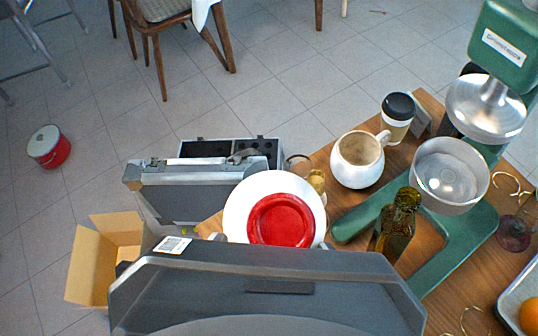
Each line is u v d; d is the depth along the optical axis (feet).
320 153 2.318
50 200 5.424
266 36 7.233
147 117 6.239
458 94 1.059
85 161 5.812
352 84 6.275
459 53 6.589
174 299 0.304
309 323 0.184
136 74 6.948
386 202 1.975
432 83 6.171
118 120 6.272
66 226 5.132
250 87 6.423
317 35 7.127
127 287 0.372
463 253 1.772
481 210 1.895
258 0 8.062
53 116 6.539
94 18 8.483
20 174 5.794
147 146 5.867
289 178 0.660
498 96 0.977
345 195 2.138
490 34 0.813
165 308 0.287
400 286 0.384
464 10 7.415
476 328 1.648
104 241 4.493
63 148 5.736
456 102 1.048
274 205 0.500
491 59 0.854
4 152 6.147
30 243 5.002
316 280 0.378
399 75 6.329
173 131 5.998
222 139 5.154
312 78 6.429
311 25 7.336
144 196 3.802
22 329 4.245
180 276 0.352
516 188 2.060
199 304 0.302
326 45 6.927
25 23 5.480
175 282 0.337
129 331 0.246
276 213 0.500
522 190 2.049
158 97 6.499
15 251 4.937
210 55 7.041
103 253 4.421
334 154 2.017
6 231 5.150
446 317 1.699
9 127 6.530
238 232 0.607
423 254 1.897
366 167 1.921
